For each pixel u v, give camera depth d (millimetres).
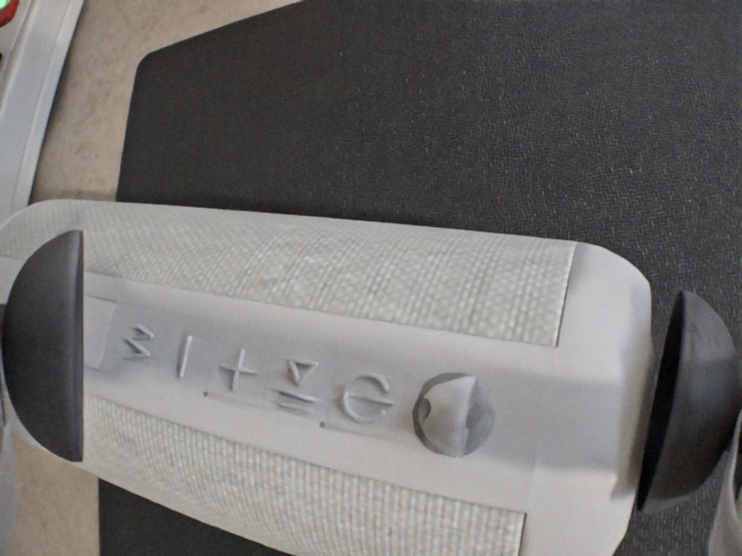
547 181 176
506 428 85
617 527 83
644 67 174
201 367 106
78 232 89
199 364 106
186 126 233
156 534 191
